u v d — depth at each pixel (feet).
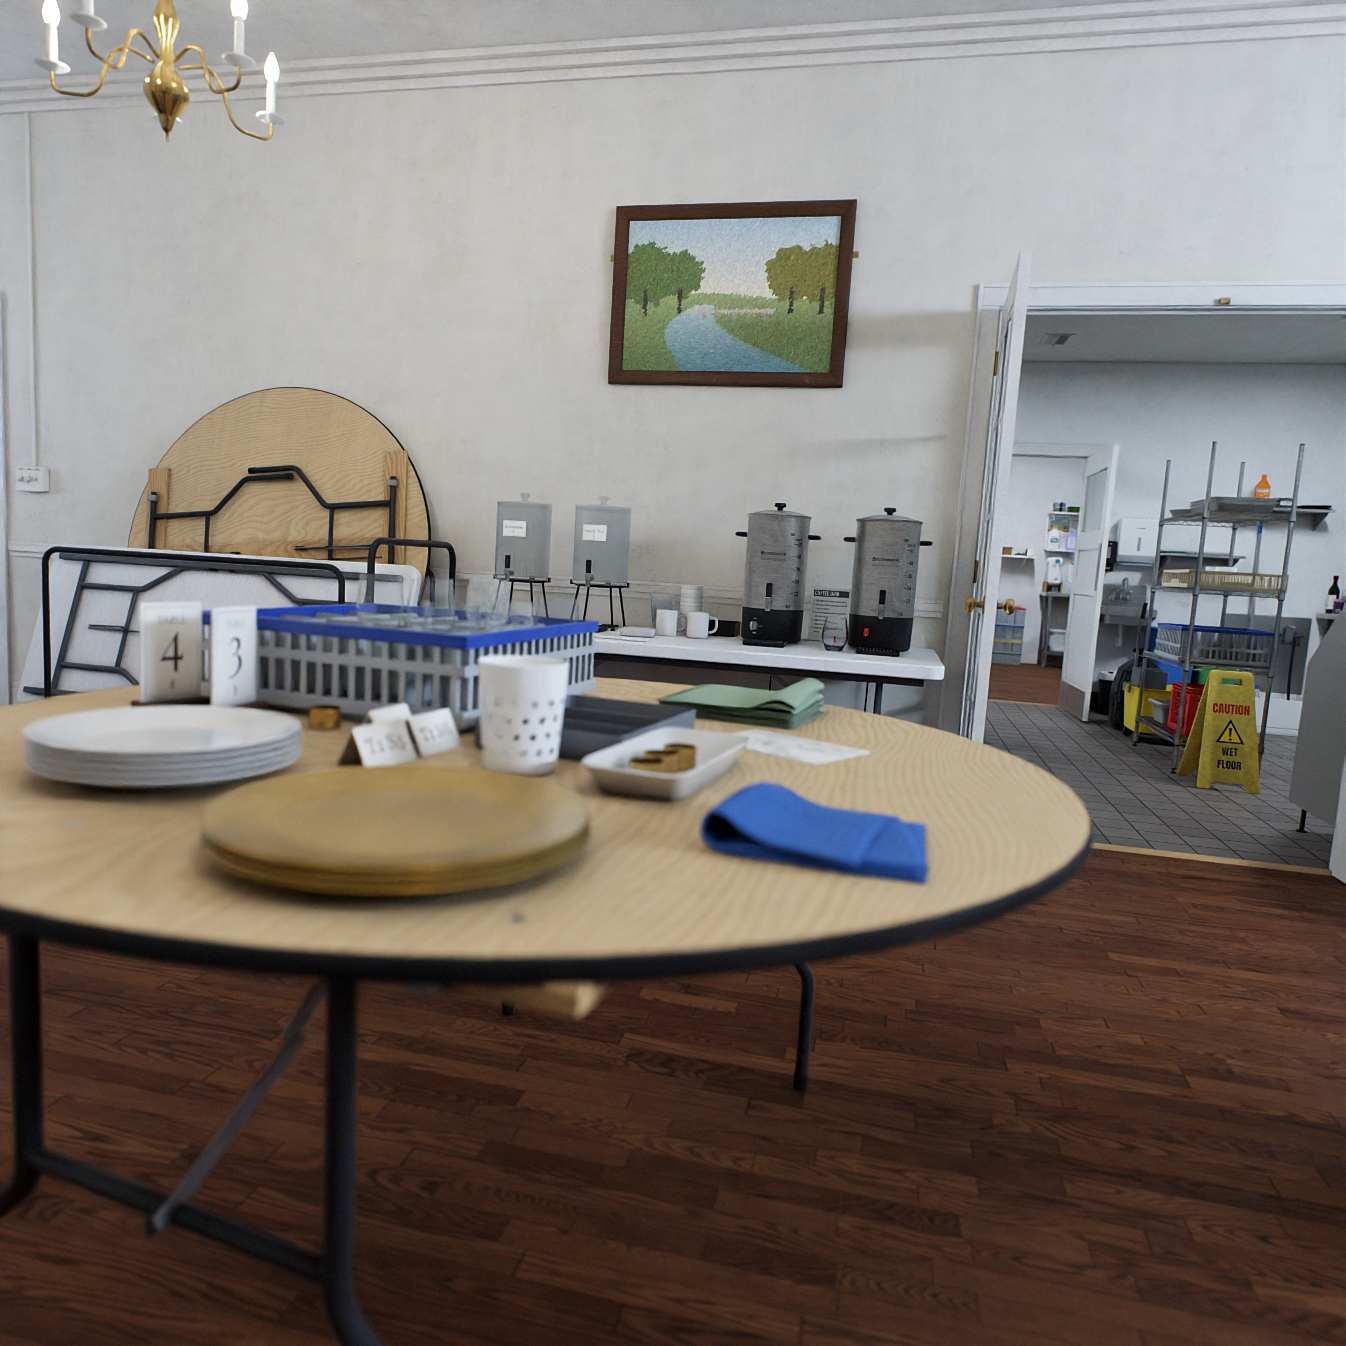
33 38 13.268
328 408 14.058
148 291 14.685
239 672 4.622
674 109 12.579
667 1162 5.423
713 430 12.904
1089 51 11.394
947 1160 5.592
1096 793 15.634
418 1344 4.090
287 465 13.970
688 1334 4.226
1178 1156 5.763
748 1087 6.248
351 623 5.429
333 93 13.602
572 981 2.125
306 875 2.309
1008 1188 5.367
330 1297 2.609
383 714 4.210
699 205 12.521
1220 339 22.215
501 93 13.090
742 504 12.918
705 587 13.109
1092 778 16.822
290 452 14.133
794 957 2.280
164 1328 4.097
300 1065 6.202
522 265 13.276
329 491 13.932
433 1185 5.113
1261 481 24.002
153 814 2.999
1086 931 9.404
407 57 13.058
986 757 4.757
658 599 13.328
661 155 12.680
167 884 2.413
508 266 13.324
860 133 12.081
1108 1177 5.519
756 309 12.567
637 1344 4.156
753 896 2.572
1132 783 16.593
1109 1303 4.552
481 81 13.071
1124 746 20.370
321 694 4.754
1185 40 11.097
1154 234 11.438
